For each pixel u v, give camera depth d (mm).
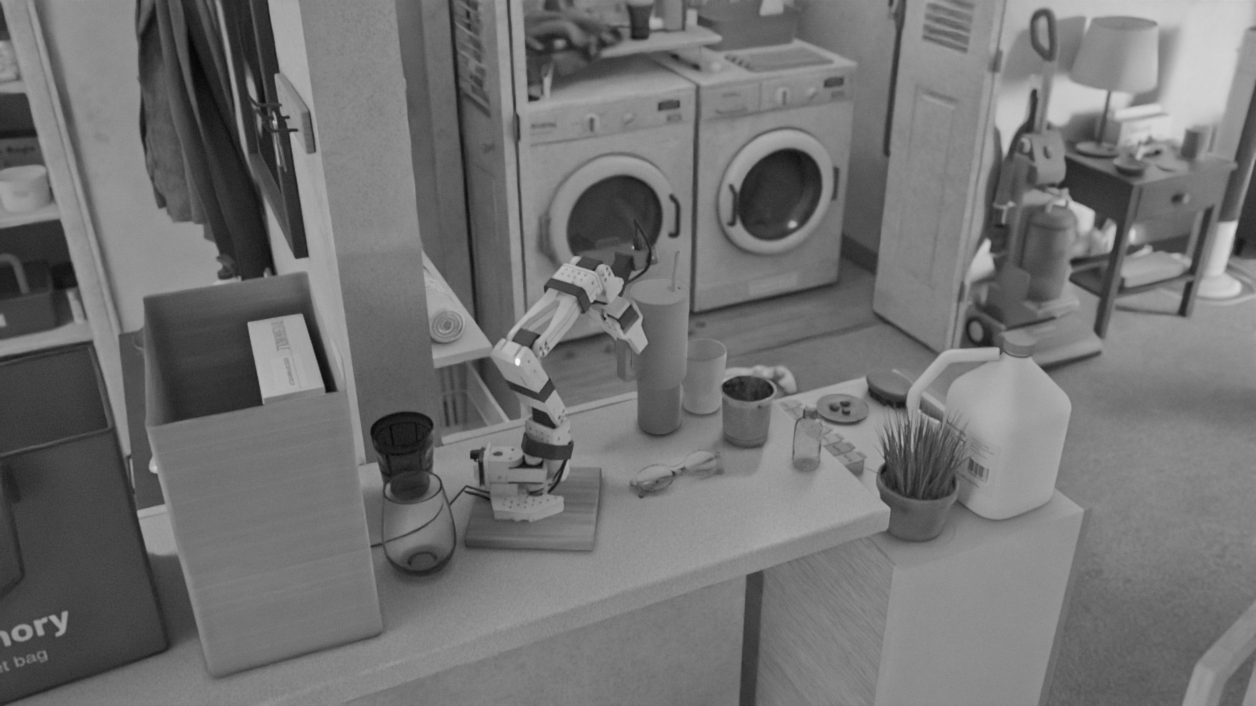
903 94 3560
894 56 3797
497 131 2705
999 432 1543
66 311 3177
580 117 3417
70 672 1202
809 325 3901
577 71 3679
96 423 1295
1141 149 3679
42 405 1257
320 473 1145
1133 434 3288
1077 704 2372
